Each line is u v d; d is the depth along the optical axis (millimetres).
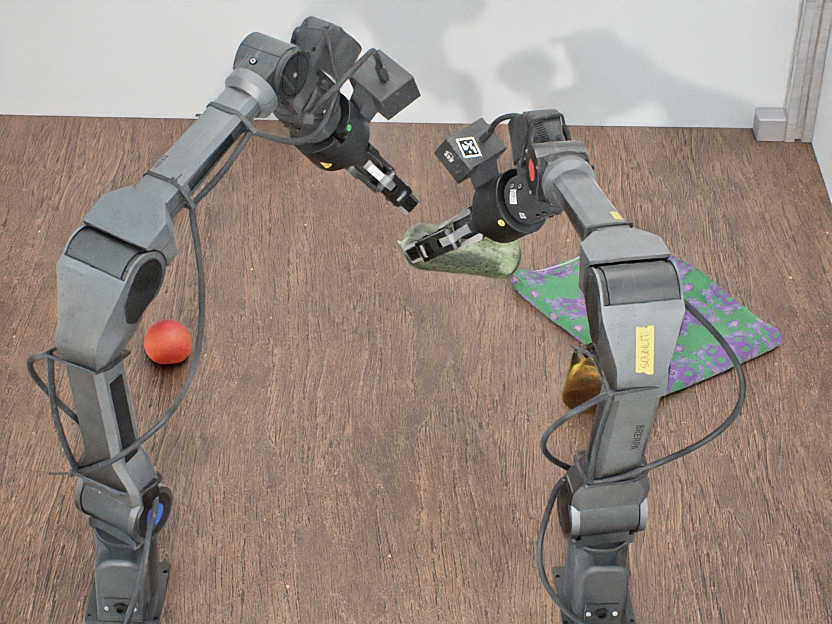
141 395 2508
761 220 2861
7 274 2705
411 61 2991
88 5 2934
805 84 2987
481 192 2329
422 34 2966
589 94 3026
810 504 2381
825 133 2946
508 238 2333
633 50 2986
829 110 2924
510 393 2531
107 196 2015
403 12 2946
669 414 2507
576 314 2646
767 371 2582
